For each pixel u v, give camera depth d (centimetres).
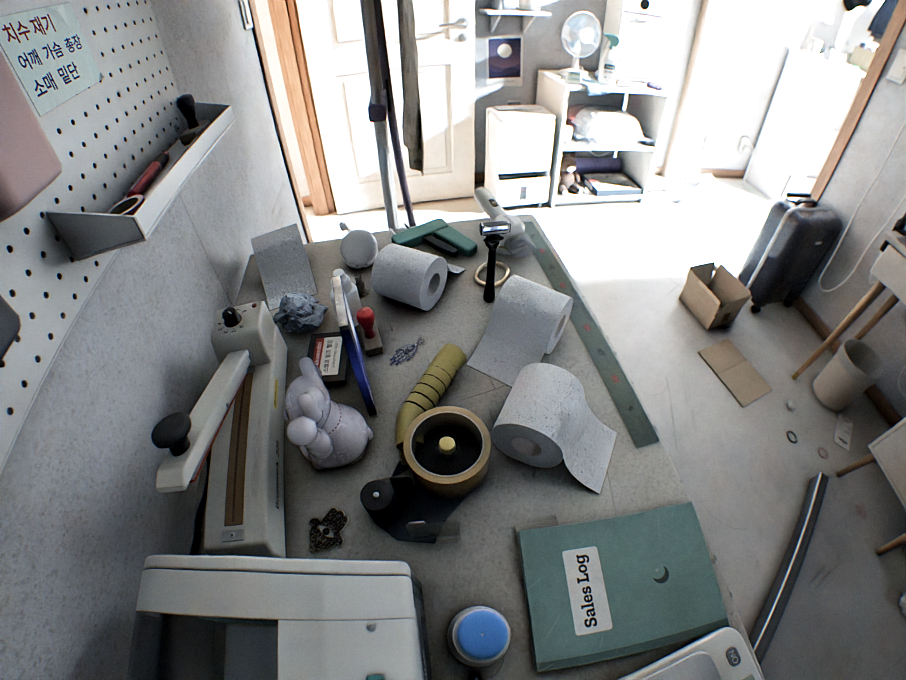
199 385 53.0
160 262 45.7
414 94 64.8
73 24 24.4
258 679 24.6
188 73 52.6
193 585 22.4
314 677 20.0
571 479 44.6
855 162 118.6
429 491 42.3
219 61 65.1
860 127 111.6
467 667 31.5
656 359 149.2
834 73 165.2
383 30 81.6
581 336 58.9
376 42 76.1
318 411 37.6
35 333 22.6
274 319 58.9
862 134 111.7
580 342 58.5
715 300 148.1
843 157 123.6
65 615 20.4
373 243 68.7
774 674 72.4
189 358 51.2
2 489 18.5
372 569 26.7
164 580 22.5
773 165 236.0
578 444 44.7
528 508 42.5
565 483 44.3
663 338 156.4
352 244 67.9
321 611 23.1
